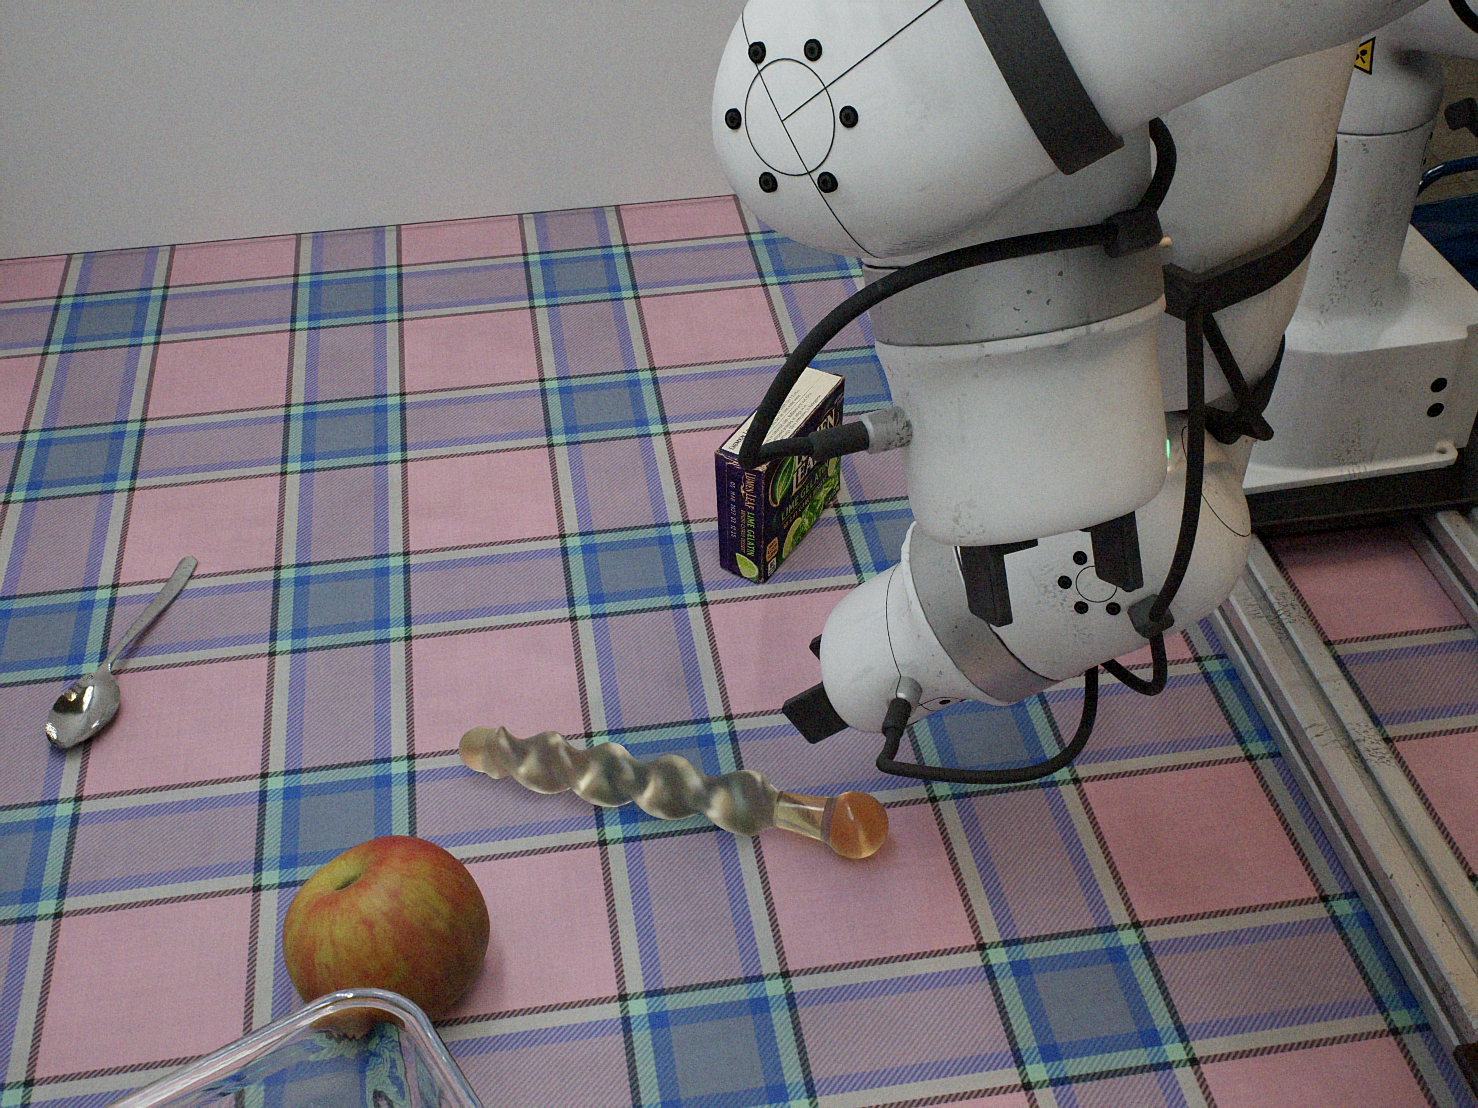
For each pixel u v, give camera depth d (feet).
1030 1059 2.154
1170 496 1.889
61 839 2.446
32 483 3.073
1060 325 1.420
